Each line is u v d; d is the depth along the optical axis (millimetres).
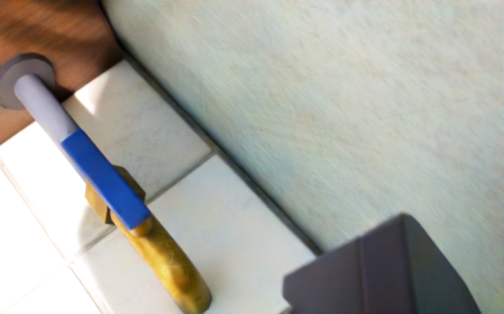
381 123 238
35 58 477
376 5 193
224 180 448
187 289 388
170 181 459
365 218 313
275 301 401
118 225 409
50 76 491
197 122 478
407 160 239
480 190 210
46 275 445
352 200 312
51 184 476
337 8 213
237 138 414
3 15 451
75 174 476
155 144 474
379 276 76
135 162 470
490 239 224
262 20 268
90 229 452
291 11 241
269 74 299
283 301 400
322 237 394
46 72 487
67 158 442
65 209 464
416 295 72
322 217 369
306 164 335
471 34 166
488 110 180
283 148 350
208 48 349
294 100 294
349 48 223
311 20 233
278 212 432
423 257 80
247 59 311
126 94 501
